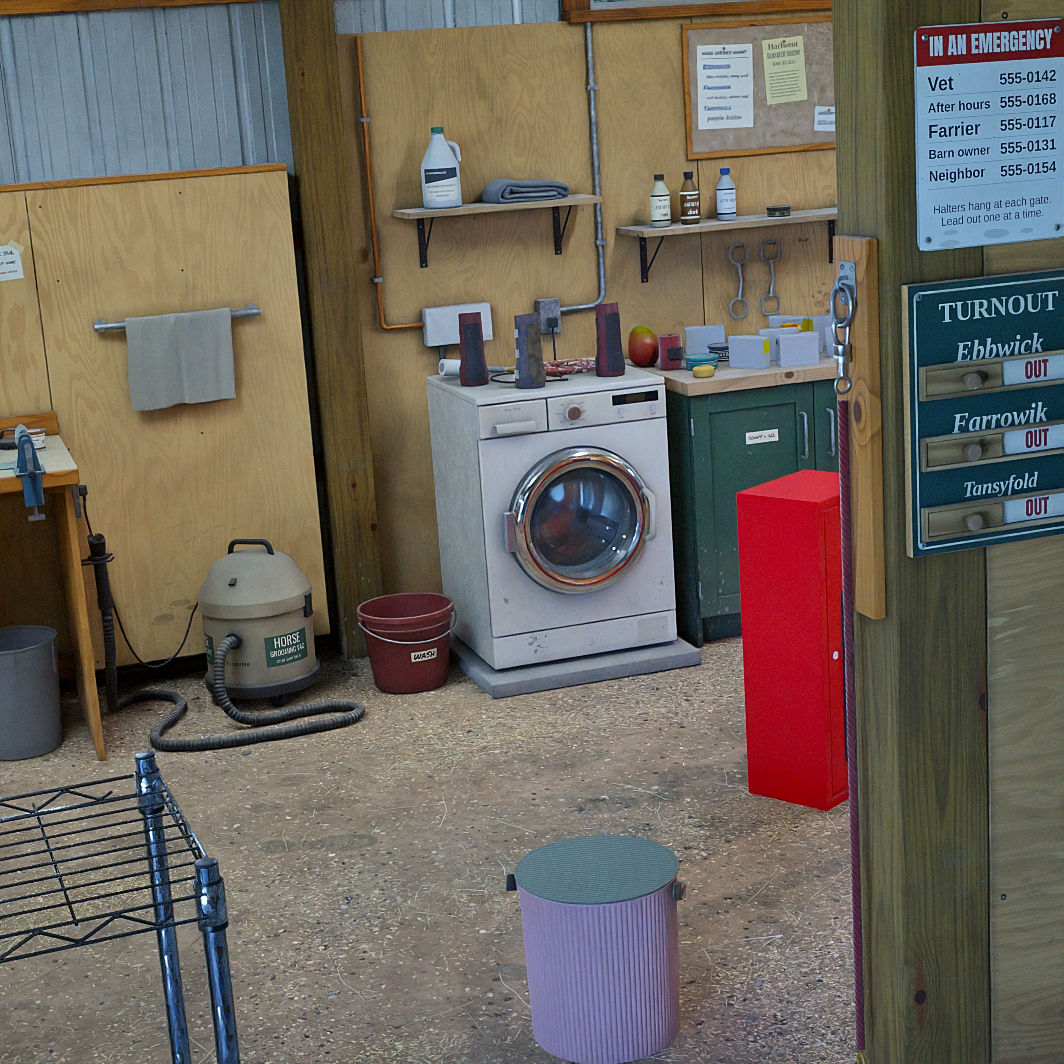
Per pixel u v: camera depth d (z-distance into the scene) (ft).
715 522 19.392
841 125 8.127
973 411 8.115
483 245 20.043
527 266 20.246
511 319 20.308
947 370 8.007
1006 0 7.833
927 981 8.708
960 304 7.990
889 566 8.254
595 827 15.168
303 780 16.656
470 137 19.763
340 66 19.183
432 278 19.936
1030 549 8.414
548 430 18.570
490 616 18.645
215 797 16.385
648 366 20.170
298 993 12.697
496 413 18.191
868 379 8.077
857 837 8.675
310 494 19.572
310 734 17.846
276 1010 12.478
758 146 20.794
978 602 8.382
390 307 19.854
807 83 20.831
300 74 18.676
